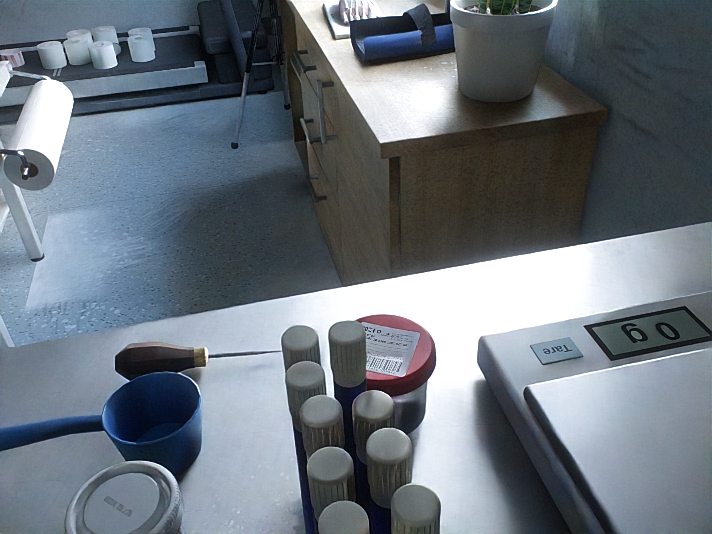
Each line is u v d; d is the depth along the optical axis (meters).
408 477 0.290
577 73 1.276
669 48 1.016
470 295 0.575
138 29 3.455
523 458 0.438
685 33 0.978
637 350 0.465
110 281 2.157
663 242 0.625
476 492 0.419
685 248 0.616
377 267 1.393
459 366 0.508
